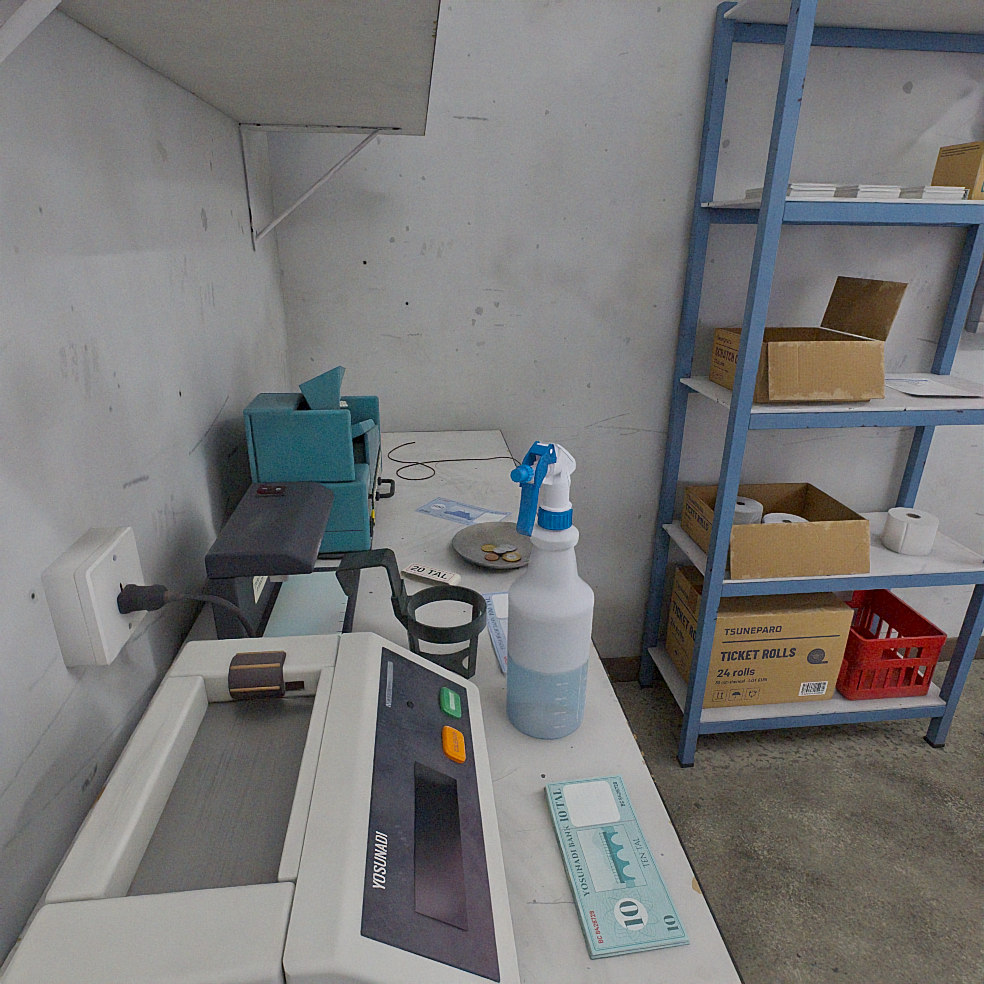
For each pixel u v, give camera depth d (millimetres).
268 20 553
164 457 729
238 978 291
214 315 925
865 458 1715
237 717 483
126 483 633
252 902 321
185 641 734
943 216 1161
